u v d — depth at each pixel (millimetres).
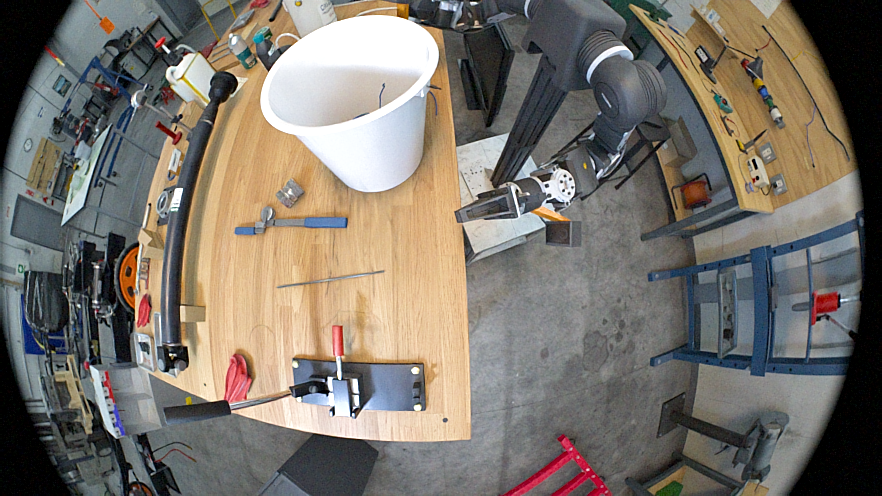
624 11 984
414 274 499
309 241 516
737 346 782
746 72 428
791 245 334
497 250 1275
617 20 229
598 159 419
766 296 487
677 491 700
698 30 671
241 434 1186
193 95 601
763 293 511
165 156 658
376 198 531
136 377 830
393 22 322
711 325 1070
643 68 226
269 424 1215
